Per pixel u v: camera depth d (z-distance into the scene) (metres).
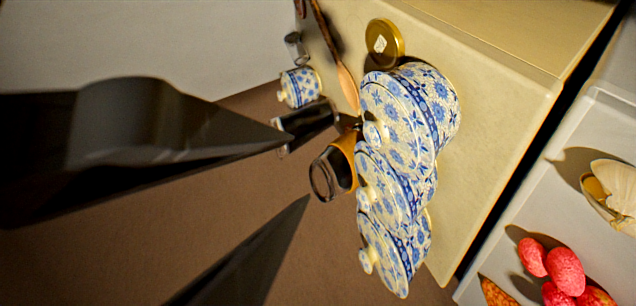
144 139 0.055
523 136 0.208
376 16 0.355
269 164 0.726
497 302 0.351
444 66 0.266
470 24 0.305
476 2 0.390
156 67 0.719
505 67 0.214
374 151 0.276
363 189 0.273
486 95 0.230
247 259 0.066
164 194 0.630
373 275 0.525
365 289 0.505
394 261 0.286
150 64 0.706
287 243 0.079
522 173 0.772
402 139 0.210
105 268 0.499
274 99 0.966
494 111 0.226
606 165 0.208
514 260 0.330
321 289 0.499
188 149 0.068
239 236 0.565
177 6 0.693
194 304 0.054
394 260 0.286
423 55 0.290
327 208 0.634
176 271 0.504
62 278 0.481
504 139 0.224
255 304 0.062
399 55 0.310
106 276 0.489
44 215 0.063
